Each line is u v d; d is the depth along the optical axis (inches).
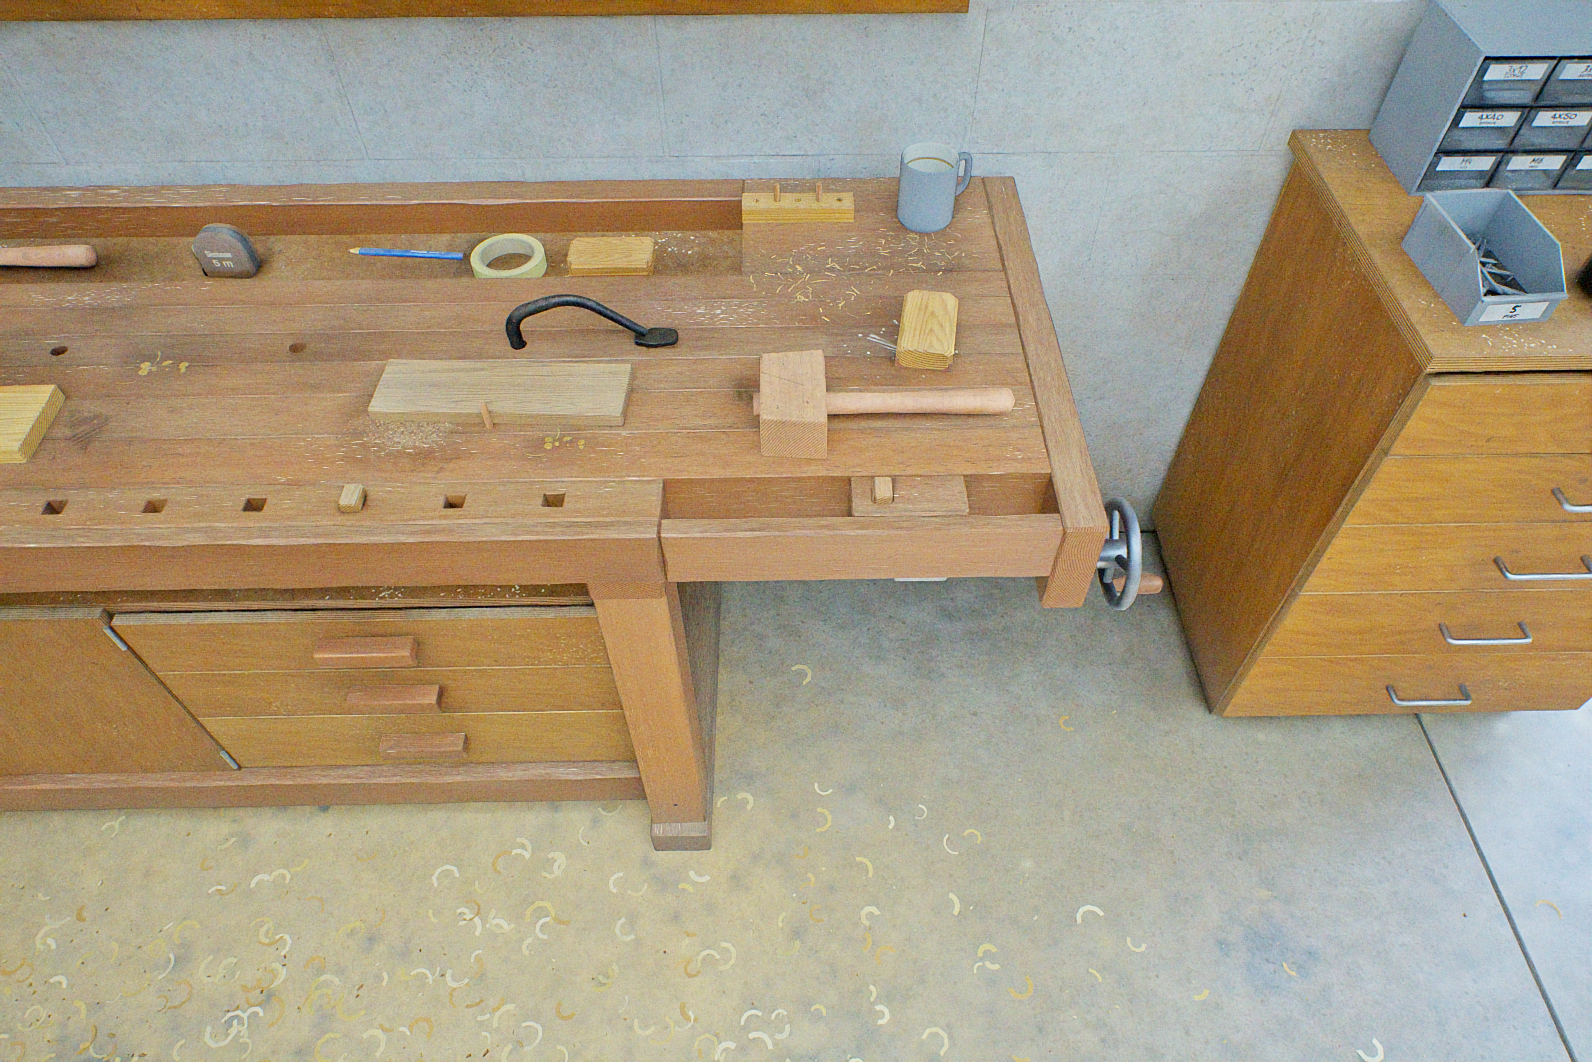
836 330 51.92
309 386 49.24
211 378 49.60
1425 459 52.28
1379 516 55.75
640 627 50.68
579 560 44.54
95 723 60.73
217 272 57.71
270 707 59.79
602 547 43.87
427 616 53.35
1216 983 64.95
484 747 64.09
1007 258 55.80
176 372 49.87
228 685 57.83
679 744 60.12
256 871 69.50
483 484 45.21
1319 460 58.29
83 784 65.46
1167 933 66.93
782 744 75.61
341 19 54.09
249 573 44.77
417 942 66.52
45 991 64.58
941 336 49.81
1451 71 51.43
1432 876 69.34
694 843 69.37
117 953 65.97
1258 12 54.79
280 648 55.05
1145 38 55.74
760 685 78.80
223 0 52.40
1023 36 55.52
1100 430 79.02
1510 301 47.00
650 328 51.33
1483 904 68.14
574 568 44.97
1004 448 46.64
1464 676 69.05
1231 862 69.96
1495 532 57.04
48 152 59.53
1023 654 80.61
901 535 43.66
